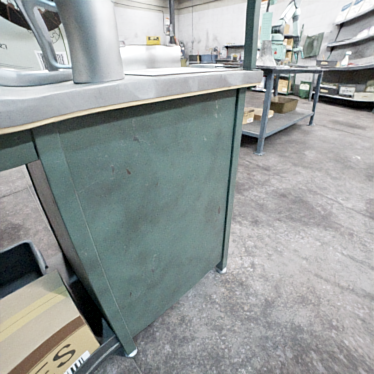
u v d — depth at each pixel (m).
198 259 0.845
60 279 0.619
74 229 0.412
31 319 0.520
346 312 0.867
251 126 2.504
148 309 0.719
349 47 4.746
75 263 0.670
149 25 7.156
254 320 0.859
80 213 0.410
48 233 1.311
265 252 1.177
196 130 0.571
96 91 0.322
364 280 0.992
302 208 1.510
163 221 0.609
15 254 0.852
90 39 0.328
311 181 1.832
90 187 0.415
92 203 0.431
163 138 0.500
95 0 0.312
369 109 4.669
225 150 0.705
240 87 0.578
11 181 1.895
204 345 0.779
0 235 1.286
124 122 0.417
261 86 6.293
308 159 2.222
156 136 0.484
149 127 0.462
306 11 5.048
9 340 0.496
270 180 1.854
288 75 5.539
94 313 0.761
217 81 0.502
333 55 4.962
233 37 6.635
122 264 0.553
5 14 0.413
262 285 1.004
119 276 0.561
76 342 0.554
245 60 0.607
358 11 4.499
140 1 6.614
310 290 0.962
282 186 1.767
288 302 0.919
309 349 0.757
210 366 0.715
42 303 0.550
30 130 0.303
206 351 0.759
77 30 0.321
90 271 0.475
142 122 0.446
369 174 1.935
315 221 1.387
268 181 1.840
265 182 1.826
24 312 0.535
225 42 6.906
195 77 0.451
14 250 0.845
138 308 0.675
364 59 4.616
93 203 0.432
